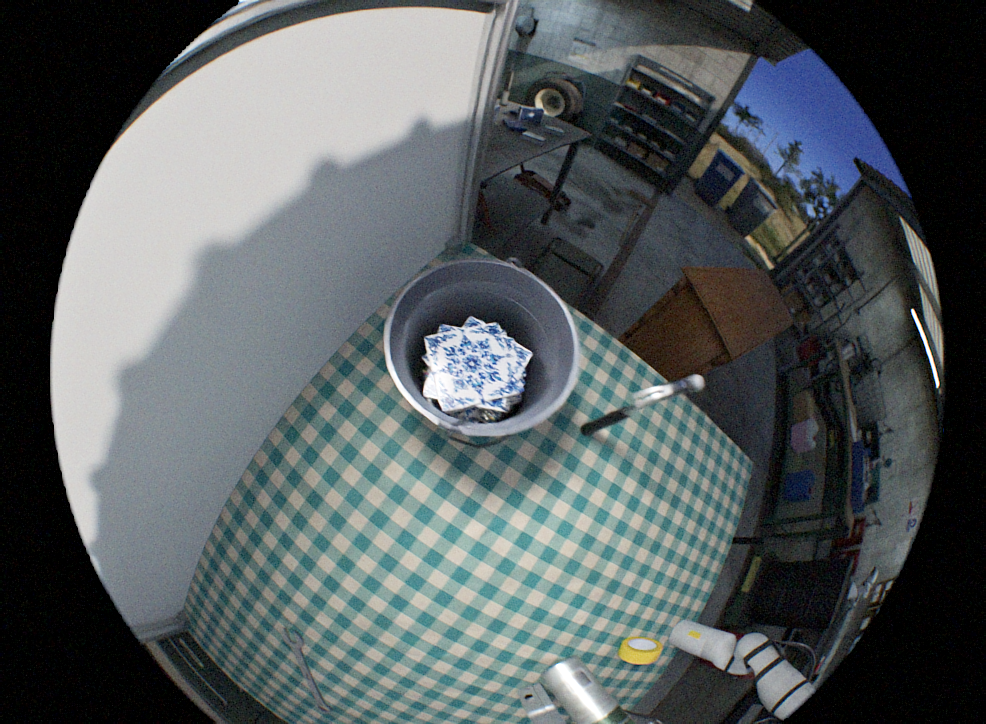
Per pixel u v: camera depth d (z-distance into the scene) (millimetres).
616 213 2356
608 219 2273
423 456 561
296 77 126
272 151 187
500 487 565
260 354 378
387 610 416
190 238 154
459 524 521
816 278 2059
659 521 588
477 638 423
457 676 369
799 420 1646
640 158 2647
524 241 1913
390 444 556
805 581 631
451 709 314
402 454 554
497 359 541
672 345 1243
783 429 1844
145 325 132
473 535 517
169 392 203
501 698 349
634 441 659
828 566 516
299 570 403
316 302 452
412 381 465
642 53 1452
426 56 231
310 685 249
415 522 506
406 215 524
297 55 98
